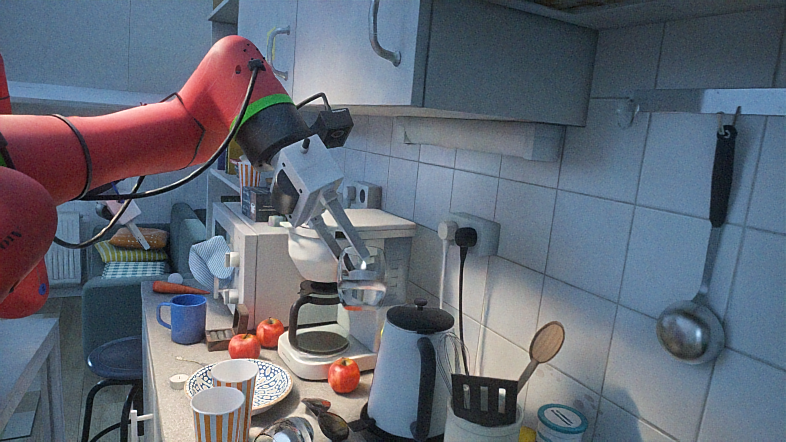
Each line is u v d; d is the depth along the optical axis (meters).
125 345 1.961
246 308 1.182
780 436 0.556
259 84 0.708
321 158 0.681
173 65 2.992
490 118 0.826
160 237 3.259
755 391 0.580
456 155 1.097
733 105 0.595
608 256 0.760
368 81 0.745
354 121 1.560
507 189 0.956
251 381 0.789
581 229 0.804
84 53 2.756
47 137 0.559
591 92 0.783
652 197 0.695
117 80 2.989
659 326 0.641
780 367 0.557
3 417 0.904
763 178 0.571
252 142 0.700
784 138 0.552
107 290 2.399
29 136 0.541
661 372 0.685
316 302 1.063
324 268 1.028
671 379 0.673
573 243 0.819
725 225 0.610
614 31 0.744
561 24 0.730
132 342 1.992
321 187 0.666
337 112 0.757
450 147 1.013
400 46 0.661
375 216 1.135
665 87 0.675
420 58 0.635
